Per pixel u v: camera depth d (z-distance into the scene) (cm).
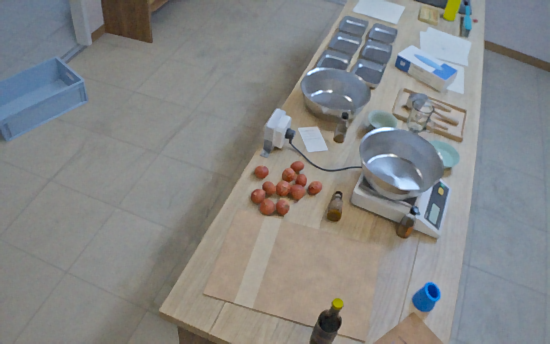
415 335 111.6
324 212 136.1
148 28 339.7
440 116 163.2
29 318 205.8
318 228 132.4
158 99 305.5
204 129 287.3
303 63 336.1
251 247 127.3
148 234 236.8
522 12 329.5
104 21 352.1
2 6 394.4
